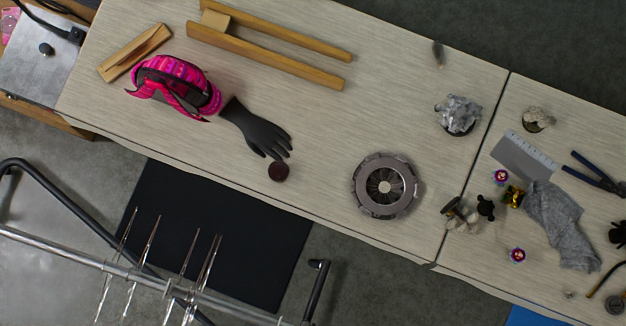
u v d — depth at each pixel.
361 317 4.866
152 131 4.090
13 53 4.306
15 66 4.300
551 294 4.025
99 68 4.081
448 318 4.867
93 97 4.104
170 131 4.090
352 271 4.890
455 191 4.068
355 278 4.886
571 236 4.028
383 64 4.122
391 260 4.896
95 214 4.916
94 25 4.136
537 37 5.015
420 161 4.080
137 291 4.877
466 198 4.065
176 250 4.891
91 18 4.579
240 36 4.133
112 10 4.143
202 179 4.928
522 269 4.035
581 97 4.983
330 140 4.088
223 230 4.902
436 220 4.055
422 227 4.052
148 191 4.921
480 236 4.049
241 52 4.073
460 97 4.047
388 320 4.865
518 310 4.865
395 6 5.030
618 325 4.013
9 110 4.969
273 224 4.905
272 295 4.869
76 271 4.886
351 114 4.100
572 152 4.066
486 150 4.086
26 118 4.965
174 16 4.141
